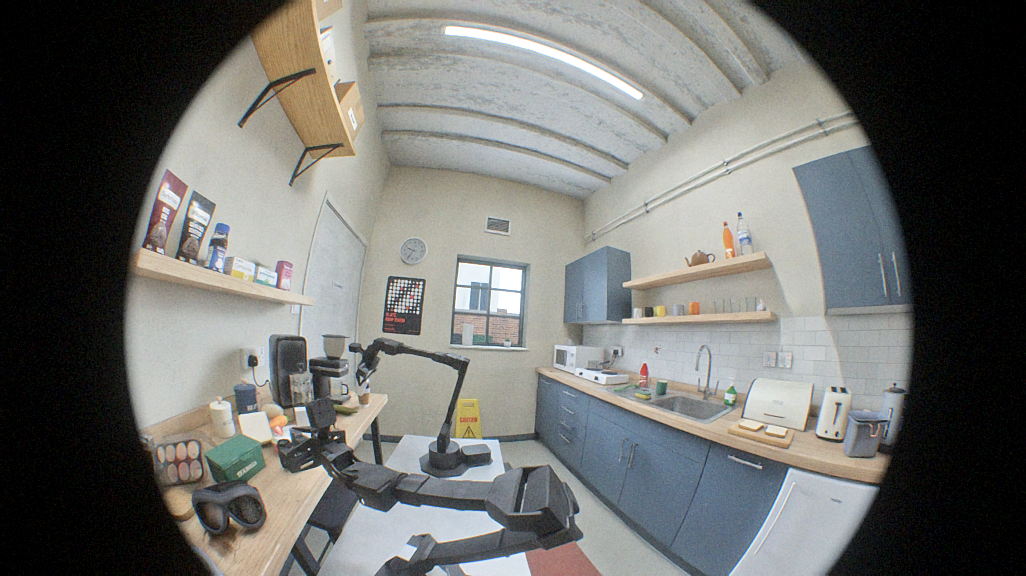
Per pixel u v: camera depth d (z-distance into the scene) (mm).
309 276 1047
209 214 189
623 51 715
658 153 1577
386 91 1062
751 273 946
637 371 1917
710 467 672
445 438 751
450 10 457
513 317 2752
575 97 1207
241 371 479
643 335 1887
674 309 1435
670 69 722
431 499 227
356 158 1256
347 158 1123
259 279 514
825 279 361
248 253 485
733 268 987
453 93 1235
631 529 1036
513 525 183
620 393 1465
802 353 598
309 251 991
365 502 214
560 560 856
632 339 2019
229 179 249
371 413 827
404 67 839
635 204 1971
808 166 291
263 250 583
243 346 502
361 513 412
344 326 1675
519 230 2609
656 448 1000
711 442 713
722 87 611
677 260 1544
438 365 2300
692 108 992
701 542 539
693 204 1333
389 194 2125
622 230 2184
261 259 581
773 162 601
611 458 1322
